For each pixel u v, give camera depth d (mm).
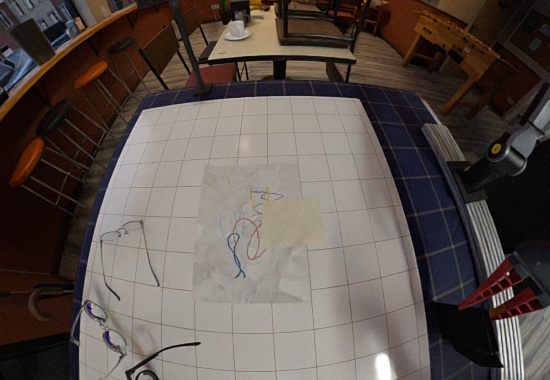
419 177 383
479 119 1820
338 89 536
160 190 341
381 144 428
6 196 417
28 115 552
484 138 1610
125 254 267
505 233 616
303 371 195
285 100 491
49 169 756
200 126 433
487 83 1132
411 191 363
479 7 1243
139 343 190
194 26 1073
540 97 146
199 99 492
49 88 682
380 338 219
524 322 563
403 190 364
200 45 2342
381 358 200
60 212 833
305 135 426
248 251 293
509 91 1743
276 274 276
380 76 1998
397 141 437
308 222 323
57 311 291
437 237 309
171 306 234
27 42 359
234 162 382
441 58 2184
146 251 276
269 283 268
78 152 1040
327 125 447
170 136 415
